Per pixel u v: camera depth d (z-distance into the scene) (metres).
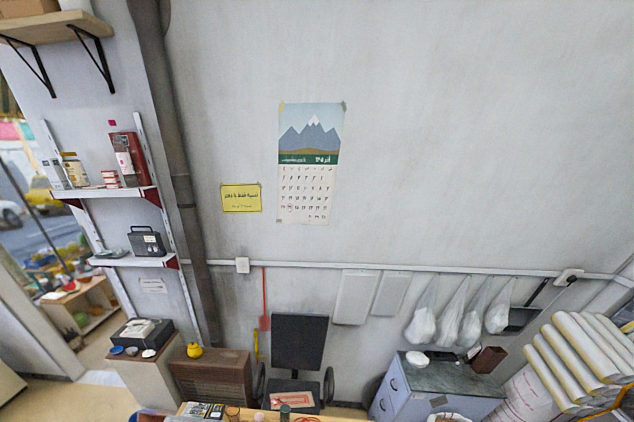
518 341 1.624
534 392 1.342
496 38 0.800
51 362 2.533
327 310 1.658
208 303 1.646
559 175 1.021
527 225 1.164
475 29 0.794
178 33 0.888
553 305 1.420
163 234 1.438
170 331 1.867
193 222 1.296
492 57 0.830
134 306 1.856
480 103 0.911
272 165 1.139
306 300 1.626
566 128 0.922
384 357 1.885
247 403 2.009
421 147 1.025
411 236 1.272
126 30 0.897
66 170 1.166
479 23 0.784
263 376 1.953
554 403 1.273
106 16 0.878
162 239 1.460
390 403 1.757
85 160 1.219
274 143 1.081
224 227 1.366
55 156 1.221
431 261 1.345
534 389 1.342
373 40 0.842
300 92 0.959
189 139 1.109
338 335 1.795
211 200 1.278
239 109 1.017
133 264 1.420
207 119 1.052
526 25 0.772
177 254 1.502
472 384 1.469
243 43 0.887
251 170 1.163
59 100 1.065
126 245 1.516
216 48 0.904
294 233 1.340
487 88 0.882
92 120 1.102
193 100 1.015
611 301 1.271
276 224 1.320
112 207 1.365
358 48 0.860
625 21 0.735
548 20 0.759
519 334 1.586
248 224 1.338
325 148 1.070
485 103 0.910
